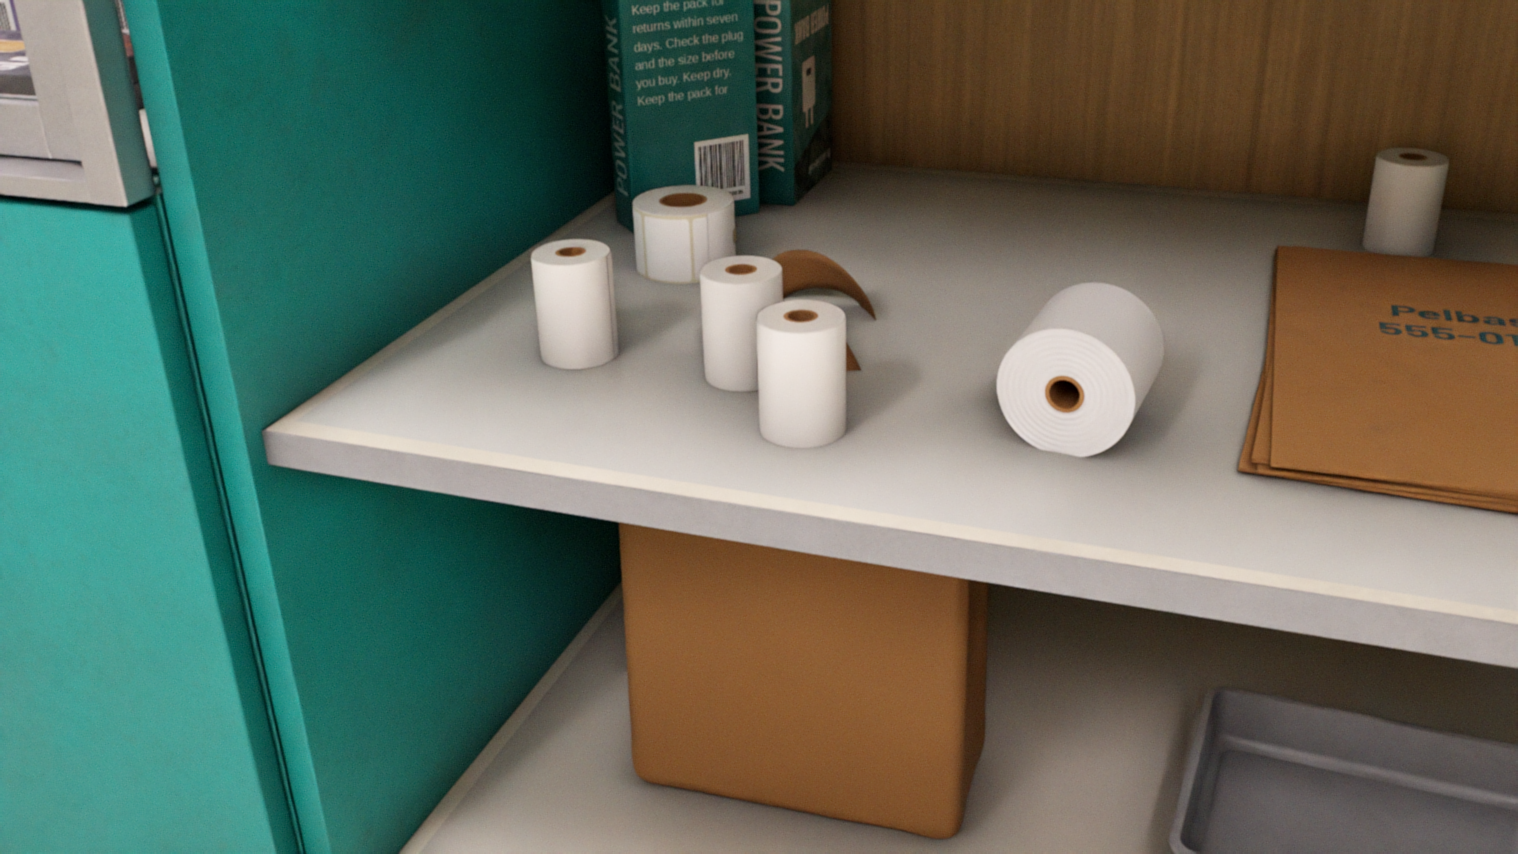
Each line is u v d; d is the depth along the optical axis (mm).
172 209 642
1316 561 569
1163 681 1000
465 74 829
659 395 723
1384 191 860
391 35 757
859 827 879
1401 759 894
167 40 607
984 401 707
